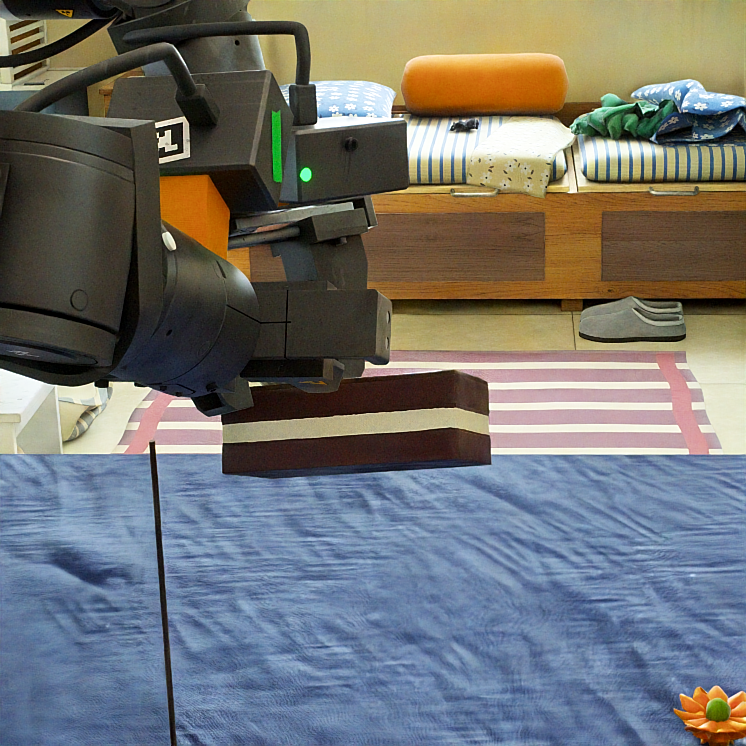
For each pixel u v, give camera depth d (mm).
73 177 503
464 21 5199
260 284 654
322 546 1204
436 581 1142
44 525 1255
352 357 628
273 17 5249
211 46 784
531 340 4306
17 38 4768
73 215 503
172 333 570
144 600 1126
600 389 3902
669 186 4378
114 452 3579
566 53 5201
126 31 787
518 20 5184
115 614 1106
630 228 4415
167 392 633
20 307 549
